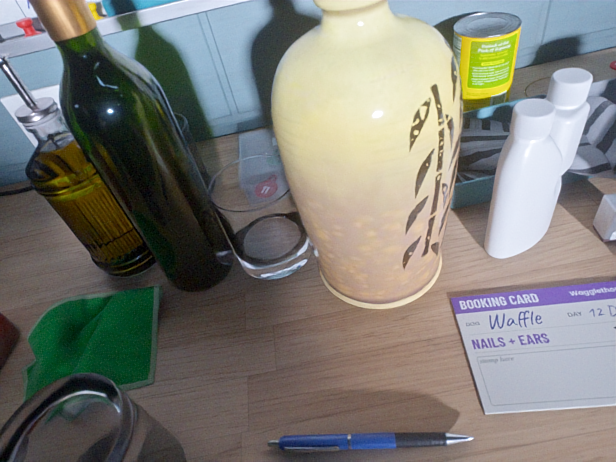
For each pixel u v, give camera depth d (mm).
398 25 249
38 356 363
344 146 246
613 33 608
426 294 372
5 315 448
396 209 278
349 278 347
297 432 308
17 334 419
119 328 382
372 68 233
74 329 404
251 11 528
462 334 337
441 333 343
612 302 333
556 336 322
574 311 333
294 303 391
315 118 246
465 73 525
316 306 384
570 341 317
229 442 312
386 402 312
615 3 576
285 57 270
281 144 283
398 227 291
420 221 296
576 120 318
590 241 380
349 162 252
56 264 492
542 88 569
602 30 601
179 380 355
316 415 314
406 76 233
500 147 436
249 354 361
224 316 395
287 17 538
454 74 254
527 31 588
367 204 274
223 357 364
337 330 362
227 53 560
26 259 509
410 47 239
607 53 603
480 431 287
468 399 303
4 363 402
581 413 283
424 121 243
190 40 542
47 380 353
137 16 446
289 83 255
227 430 318
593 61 595
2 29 491
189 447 314
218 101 603
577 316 330
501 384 304
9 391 378
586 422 279
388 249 308
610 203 357
